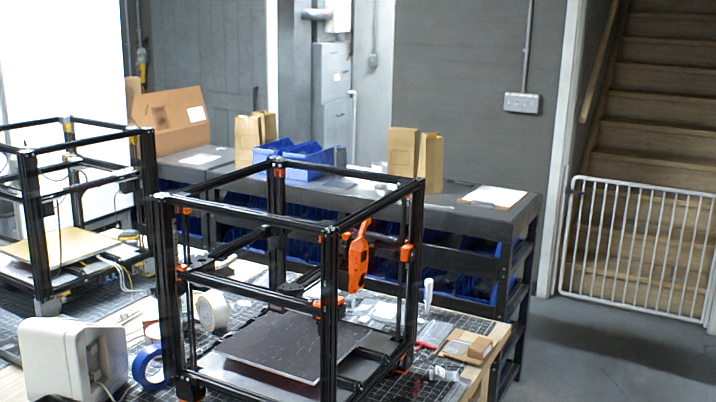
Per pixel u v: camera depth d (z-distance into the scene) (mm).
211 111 4946
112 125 2346
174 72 5023
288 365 1603
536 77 3809
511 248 2555
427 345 1979
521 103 3841
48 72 2769
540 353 3462
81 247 2318
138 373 1683
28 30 2652
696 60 5090
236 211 1413
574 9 3603
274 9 4654
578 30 3634
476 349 1917
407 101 4231
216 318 2003
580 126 4325
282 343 1706
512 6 3771
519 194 2892
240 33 4645
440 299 2749
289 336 1742
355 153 6474
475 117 4044
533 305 4021
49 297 2037
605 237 4295
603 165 4668
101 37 2986
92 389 1613
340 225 1331
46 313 2060
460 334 2065
